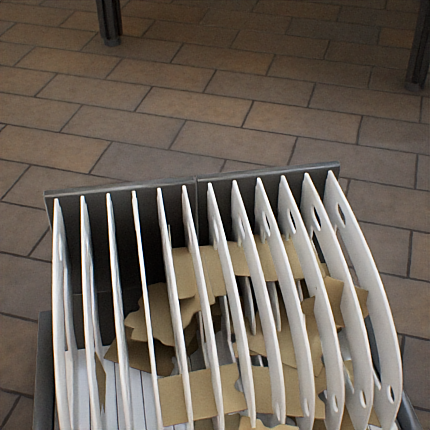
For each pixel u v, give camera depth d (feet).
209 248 2.679
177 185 2.620
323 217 2.487
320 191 2.770
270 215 2.476
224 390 2.249
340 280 2.316
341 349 2.668
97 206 2.620
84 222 2.452
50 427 2.482
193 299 2.466
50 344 2.790
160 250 2.832
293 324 2.289
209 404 2.213
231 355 2.502
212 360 2.159
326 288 2.324
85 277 2.243
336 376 2.188
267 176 2.669
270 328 2.185
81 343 2.704
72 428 2.259
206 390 2.257
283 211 2.696
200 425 2.393
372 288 2.332
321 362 2.448
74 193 2.564
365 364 2.189
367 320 2.892
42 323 2.881
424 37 4.749
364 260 2.383
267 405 2.316
